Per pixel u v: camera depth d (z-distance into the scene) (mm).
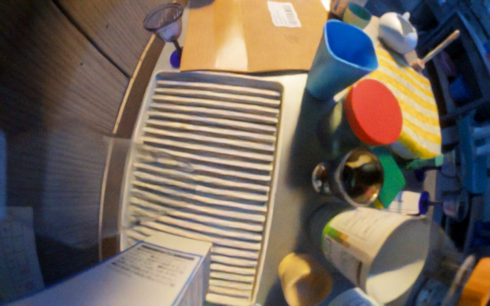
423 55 1278
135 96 230
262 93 223
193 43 241
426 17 1182
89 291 50
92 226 158
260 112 226
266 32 254
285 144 225
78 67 117
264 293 185
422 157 186
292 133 228
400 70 225
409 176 215
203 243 179
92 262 145
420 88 220
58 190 110
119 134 209
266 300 182
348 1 221
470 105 656
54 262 83
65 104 113
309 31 259
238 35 254
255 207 195
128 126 226
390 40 234
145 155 218
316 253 196
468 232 514
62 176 116
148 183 211
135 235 185
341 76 164
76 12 87
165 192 197
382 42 268
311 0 281
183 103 230
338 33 166
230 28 257
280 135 205
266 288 187
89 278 61
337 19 277
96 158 169
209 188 199
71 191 129
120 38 166
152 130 213
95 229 163
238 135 214
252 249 195
